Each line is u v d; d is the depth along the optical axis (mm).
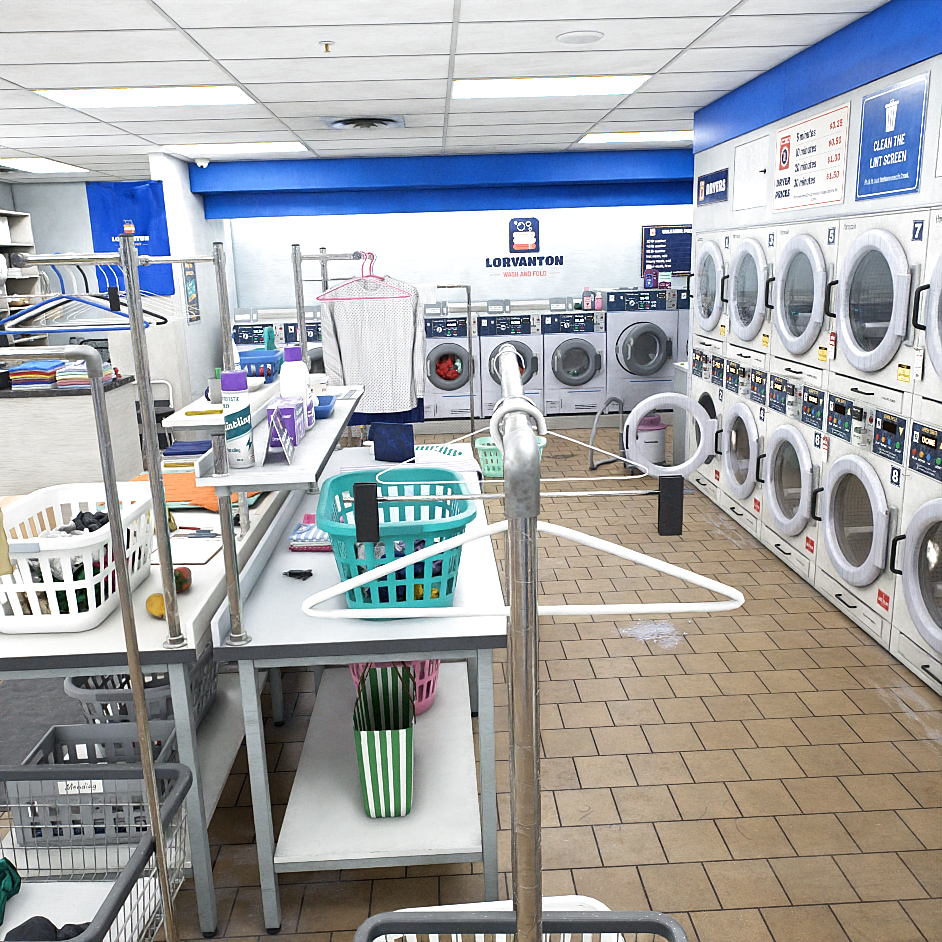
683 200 9350
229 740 2977
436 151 8378
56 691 3876
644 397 9433
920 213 3599
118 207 7599
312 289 10537
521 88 5377
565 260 10574
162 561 2142
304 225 10355
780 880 2588
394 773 2477
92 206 7592
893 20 3728
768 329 5285
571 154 8746
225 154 8110
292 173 8683
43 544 2169
